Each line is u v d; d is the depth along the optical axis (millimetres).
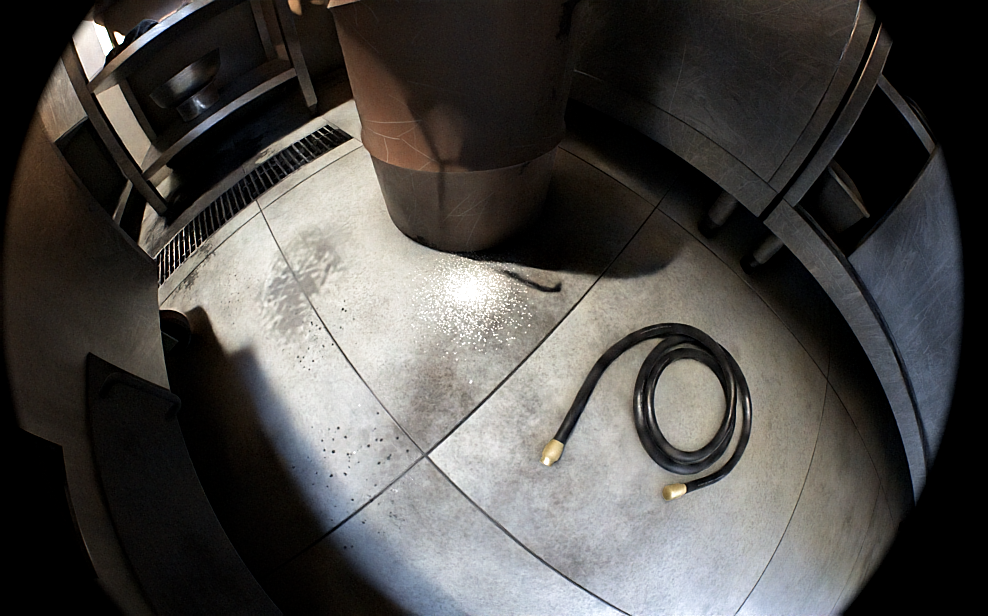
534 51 199
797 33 104
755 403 312
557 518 264
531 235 462
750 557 182
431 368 355
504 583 222
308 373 345
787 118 205
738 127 284
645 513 257
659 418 318
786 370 333
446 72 203
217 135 774
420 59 192
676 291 414
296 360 353
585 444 308
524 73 216
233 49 573
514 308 398
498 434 316
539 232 465
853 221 213
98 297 126
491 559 239
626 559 227
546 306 400
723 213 417
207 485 240
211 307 388
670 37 266
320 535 239
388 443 307
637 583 205
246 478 261
